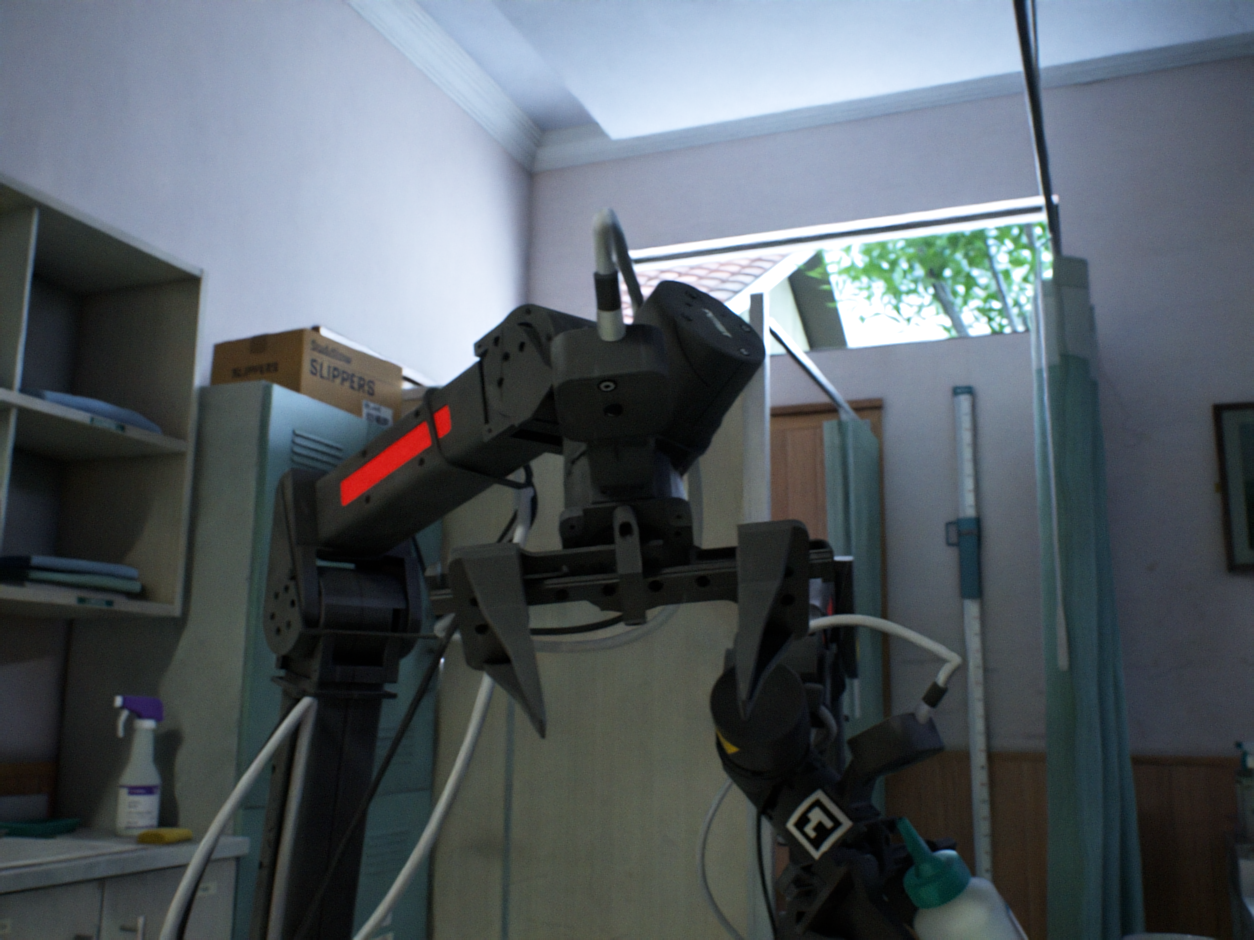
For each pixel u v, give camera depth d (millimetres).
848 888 755
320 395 2790
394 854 2744
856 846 799
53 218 2190
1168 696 3603
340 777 770
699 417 570
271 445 2431
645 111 3869
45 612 2303
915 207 4170
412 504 735
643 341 497
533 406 609
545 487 2999
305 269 3357
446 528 3079
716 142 4494
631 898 2727
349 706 774
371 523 754
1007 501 3876
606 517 526
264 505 2400
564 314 639
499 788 2893
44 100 2549
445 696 2991
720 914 1149
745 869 2648
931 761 3803
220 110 3068
